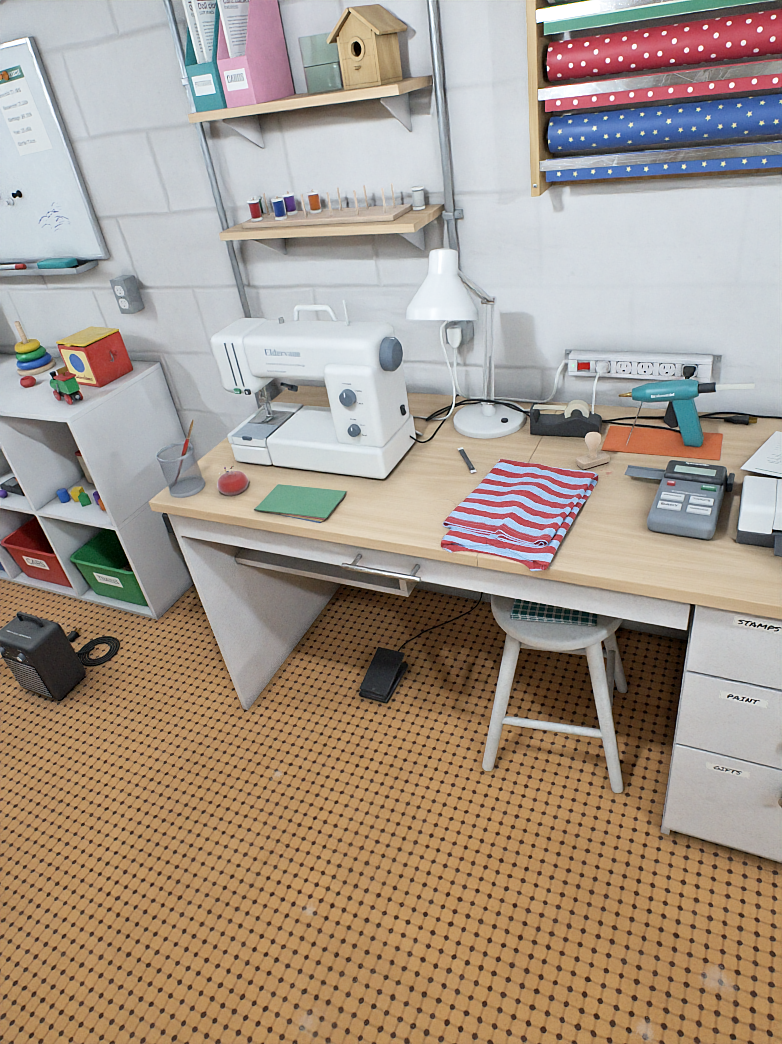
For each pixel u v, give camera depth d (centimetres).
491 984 133.8
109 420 208.5
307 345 141.5
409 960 139.4
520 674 196.3
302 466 157.1
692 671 122.3
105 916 155.6
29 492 228.9
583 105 125.9
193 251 193.8
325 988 137.3
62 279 221.4
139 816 175.7
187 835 169.5
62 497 232.9
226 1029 133.8
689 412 139.6
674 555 117.2
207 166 173.5
